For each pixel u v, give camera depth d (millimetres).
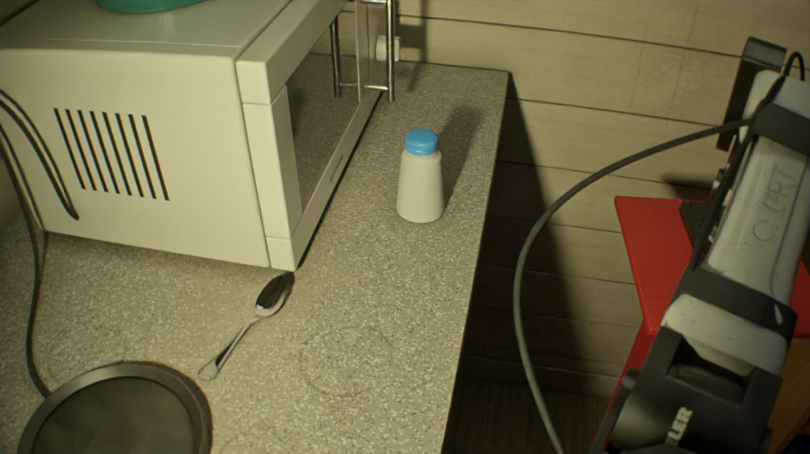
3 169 796
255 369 627
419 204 779
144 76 577
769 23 957
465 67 1136
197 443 541
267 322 674
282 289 688
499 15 1059
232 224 682
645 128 1137
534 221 1335
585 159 1207
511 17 1057
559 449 292
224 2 652
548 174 1249
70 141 651
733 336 293
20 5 772
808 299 701
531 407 1643
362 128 928
